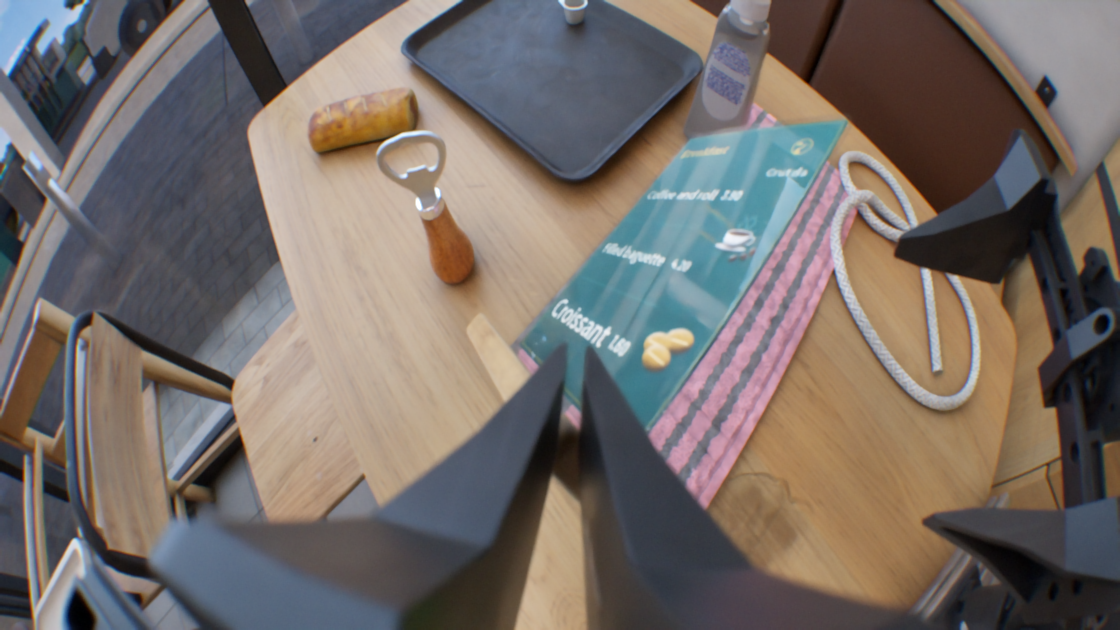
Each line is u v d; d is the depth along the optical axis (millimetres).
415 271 361
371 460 295
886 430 285
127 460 302
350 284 359
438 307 346
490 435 61
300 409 602
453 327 338
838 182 387
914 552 240
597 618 59
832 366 311
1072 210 304
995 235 98
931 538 241
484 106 440
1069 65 214
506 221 378
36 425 323
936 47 474
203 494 888
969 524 67
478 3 535
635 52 474
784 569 252
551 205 384
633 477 56
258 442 578
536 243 367
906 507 256
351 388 319
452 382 319
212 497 930
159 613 749
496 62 474
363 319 344
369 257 370
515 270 357
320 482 555
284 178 425
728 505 274
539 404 71
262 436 583
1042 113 299
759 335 321
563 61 469
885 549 246
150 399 498
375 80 486
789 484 276
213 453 812
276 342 653
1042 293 81
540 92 445
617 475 56
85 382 310
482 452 57
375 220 387
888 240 361
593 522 66
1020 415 327
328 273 365
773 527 265
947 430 277
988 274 113
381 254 370
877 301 333
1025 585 59
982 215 95
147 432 472
